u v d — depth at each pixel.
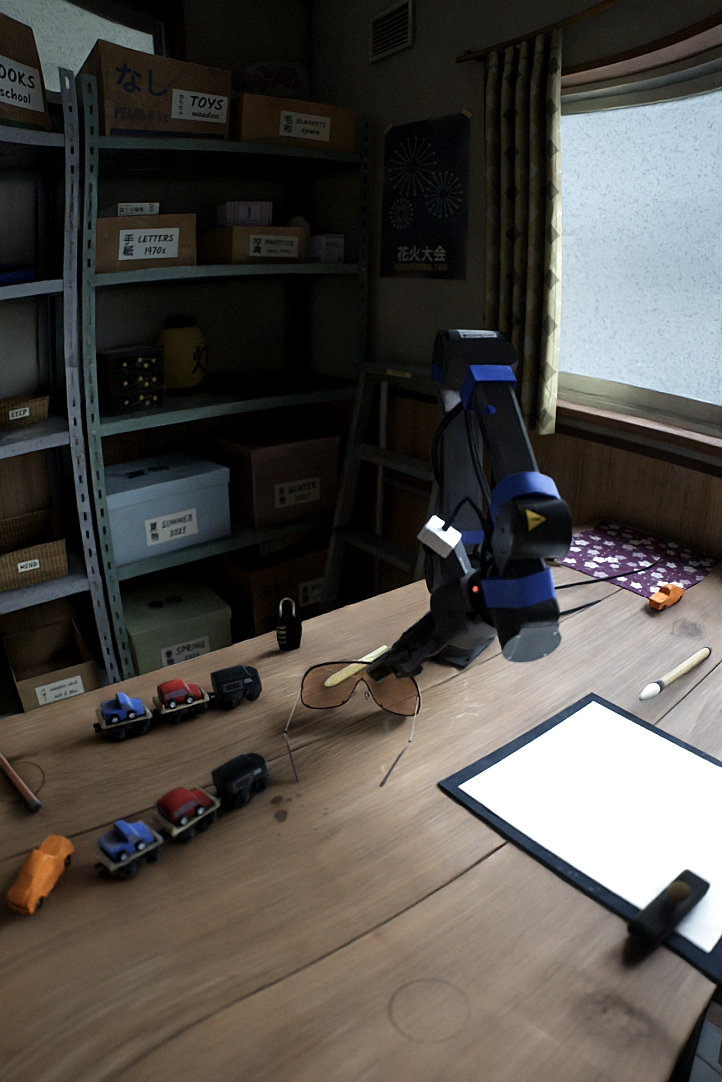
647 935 0.438
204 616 1.932
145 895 0.494
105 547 1.705
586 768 0.675
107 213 1.469
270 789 0.649
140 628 1.836
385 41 1.562
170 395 1.892
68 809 0.583
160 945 0.444
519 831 0.592
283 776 0.670
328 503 2.114
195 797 0.572
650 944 0.436
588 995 0.406
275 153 1.540
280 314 2.187
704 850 0.538
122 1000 0.389
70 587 1.589
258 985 0.418
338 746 0.722
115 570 1.662
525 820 0.604
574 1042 0.370
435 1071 0.354
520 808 0.621
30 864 0.465
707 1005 0.889
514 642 0.599
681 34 0.987
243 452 1.921
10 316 1.578
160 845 0.557
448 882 0.538
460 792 0.648
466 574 0.681
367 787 0.659
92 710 0.751
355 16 1.625
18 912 0.449
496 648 0.928
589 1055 0.361
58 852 0.497
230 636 2.017
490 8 1.278
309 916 0.494
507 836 0.588
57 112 1.423
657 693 0.770
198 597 2.036
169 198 1.765
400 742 0.731
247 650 0.909
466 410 0.712
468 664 0.887
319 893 0.520
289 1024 0.386
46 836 0.541
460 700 0.809
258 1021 0.386
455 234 1.613
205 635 1.960
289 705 0.792
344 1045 0.372
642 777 0.654
